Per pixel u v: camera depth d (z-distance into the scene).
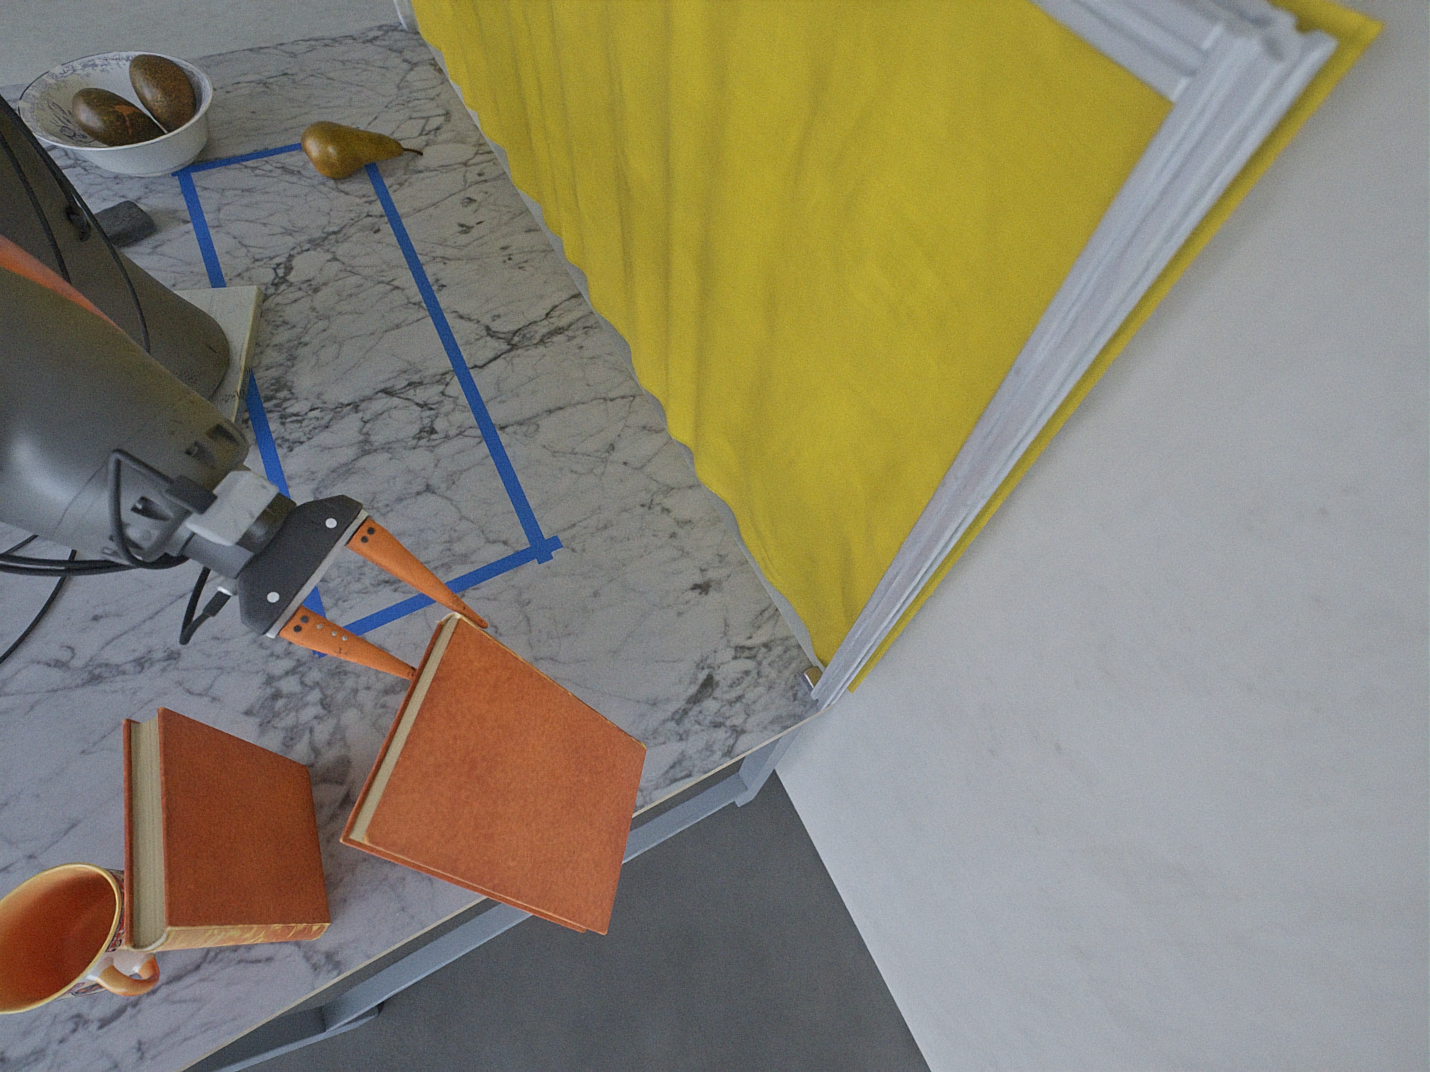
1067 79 0.262
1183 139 0.207
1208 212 0.238
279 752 0.678
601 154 0.740
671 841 1.314
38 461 0.336
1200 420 0.312
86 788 0.656
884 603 0.503
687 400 0.801
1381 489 0.261
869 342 0.441
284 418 0.869
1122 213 0.228
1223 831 0.391
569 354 0.940
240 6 1.549
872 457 0.498
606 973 1.207
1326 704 0.310
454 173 1.113
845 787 0.999
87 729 0.681
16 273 0.343
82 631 0.728
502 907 1.049
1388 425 0.252
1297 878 0.359
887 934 1.086
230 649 0.725
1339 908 0.345
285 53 1.247
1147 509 0.355
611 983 1.201
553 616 0.758
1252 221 0.266
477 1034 1.159
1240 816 0.376
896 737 0.762
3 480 0.335
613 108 0.656
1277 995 0.403
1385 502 0.261
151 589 0.753
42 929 0.574
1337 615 0.292
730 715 0.715
